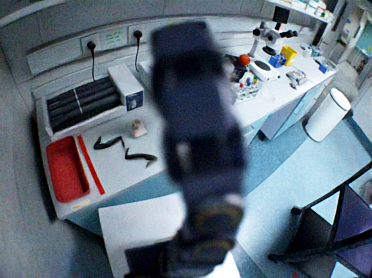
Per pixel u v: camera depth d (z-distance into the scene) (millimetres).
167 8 816
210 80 131
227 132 133
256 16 1191
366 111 2245
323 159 1965
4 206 266
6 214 259
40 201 511
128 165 621
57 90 779
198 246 173
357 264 585
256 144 1938
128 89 681
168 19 824
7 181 330
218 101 130
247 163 134
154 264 362
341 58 4669
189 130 132
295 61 1428
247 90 866
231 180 138
